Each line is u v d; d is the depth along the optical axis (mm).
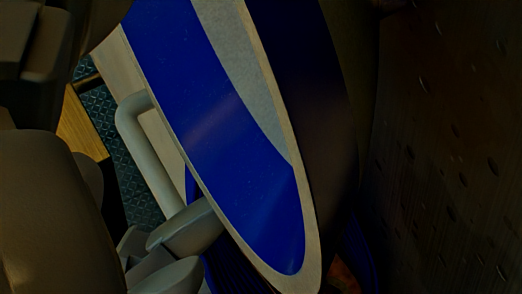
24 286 164
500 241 451
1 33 211
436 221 503
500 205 437
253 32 335
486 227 457
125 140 1087
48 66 211
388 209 553
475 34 396
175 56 504
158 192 1062
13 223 171
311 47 351
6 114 199
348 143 372
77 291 166
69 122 2711
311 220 366
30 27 215
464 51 409
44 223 172
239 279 589
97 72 3505
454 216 482
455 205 476
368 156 546
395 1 427
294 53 344
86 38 250
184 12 498
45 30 220
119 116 1093
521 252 438
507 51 381
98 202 293
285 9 343
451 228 491
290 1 346
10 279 164
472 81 413
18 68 206
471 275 493
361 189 576
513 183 419
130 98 1099
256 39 335
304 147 348
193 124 502
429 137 470
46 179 179
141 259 550
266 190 472
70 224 174
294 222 448
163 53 506
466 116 430
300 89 345
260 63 342
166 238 541
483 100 412
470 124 430
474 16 391
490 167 430
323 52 356
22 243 169
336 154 365
